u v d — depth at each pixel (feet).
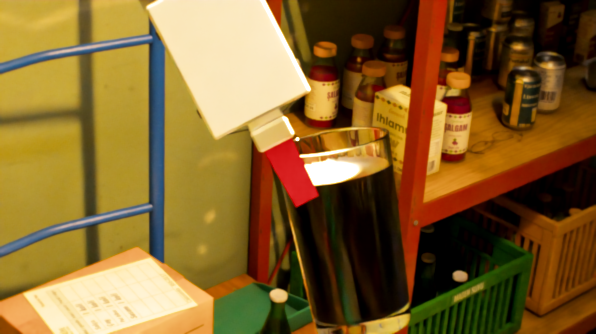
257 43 1.999
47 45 5.687
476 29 7.540
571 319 7.858
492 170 6.426
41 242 6.156
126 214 5.649
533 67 7.133
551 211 8.810
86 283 5.349
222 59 1.999
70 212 6.211
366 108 6.427
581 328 7.893
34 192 5.993
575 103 7.408
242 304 6.872
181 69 1.997
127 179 6.393
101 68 5.969
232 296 6.946
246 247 7.284
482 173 6.384
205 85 2.002
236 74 2.003
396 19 7.382
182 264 6.956
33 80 5.713
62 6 5.654
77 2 5.705
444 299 6.857
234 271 7.298
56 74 5.793
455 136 6.380
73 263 6.368
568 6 8.150
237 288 7.055
